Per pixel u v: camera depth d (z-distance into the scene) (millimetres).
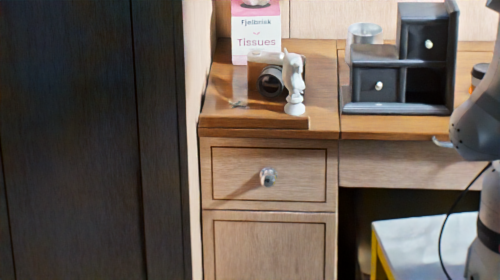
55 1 1949
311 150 2172
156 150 2050
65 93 2019
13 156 2080
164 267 2150
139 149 2052
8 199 2118
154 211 2102
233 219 2248
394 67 2175
